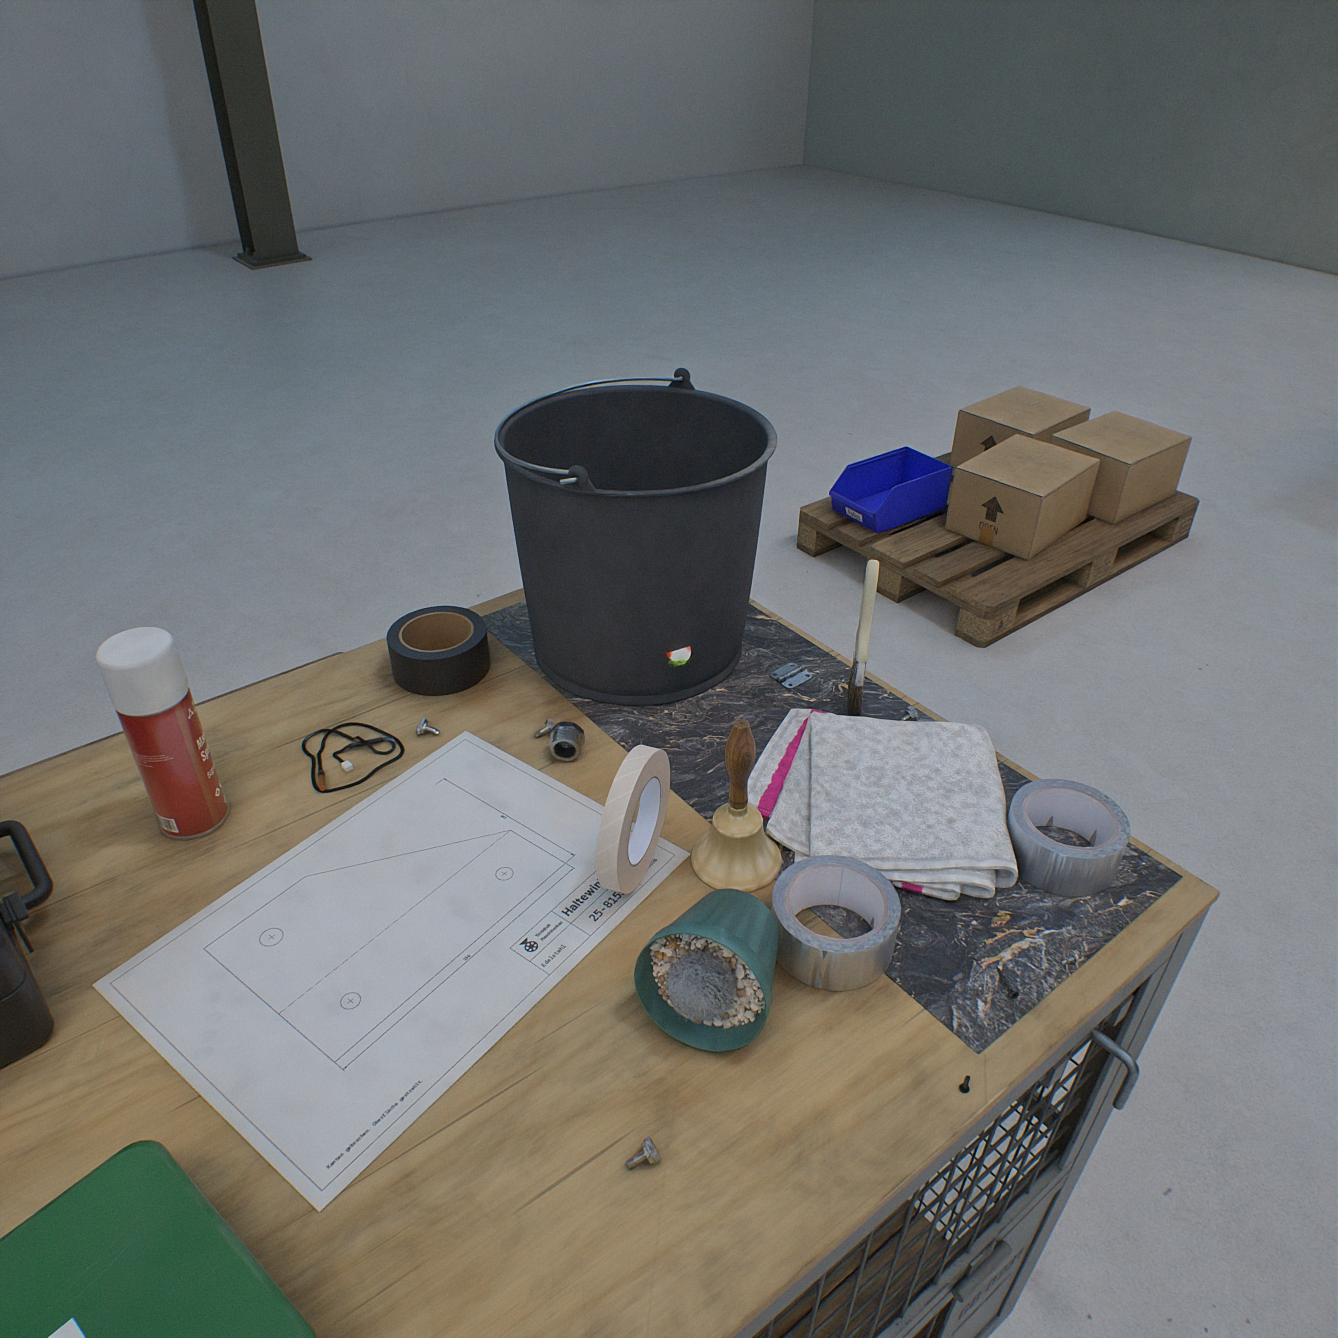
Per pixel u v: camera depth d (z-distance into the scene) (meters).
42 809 0.976
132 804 0.983
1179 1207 1.626
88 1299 0.558
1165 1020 1.925
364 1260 0.636
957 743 1.008
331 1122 0.713
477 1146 0.701
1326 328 5.729
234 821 0.966
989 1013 0.792
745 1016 0.763
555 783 1.012
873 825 0.921
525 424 1.120
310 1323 0.605
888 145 9.311
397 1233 0.651
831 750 1.015
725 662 1.141
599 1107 0.727
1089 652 2.961
